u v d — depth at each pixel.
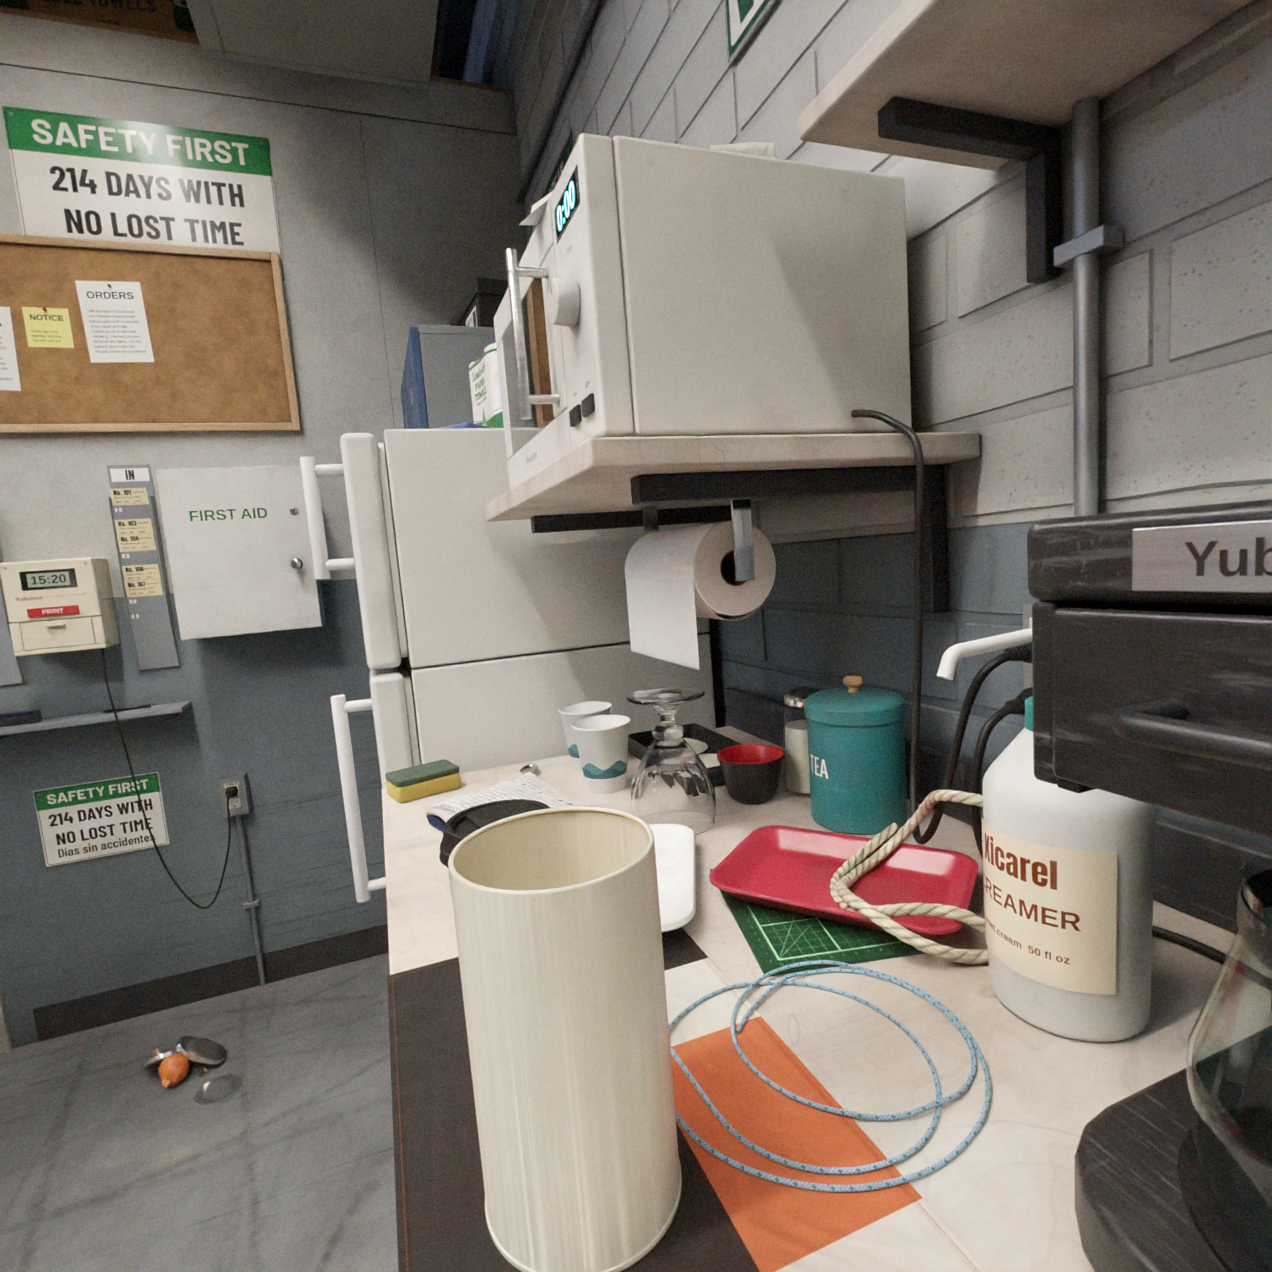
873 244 0.711
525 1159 0.303
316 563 1.069
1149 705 0.229
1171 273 0.530
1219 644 0.220
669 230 0.633
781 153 0.961
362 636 2.193
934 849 0.647
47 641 1.809
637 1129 0.310
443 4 2.636
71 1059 1.887
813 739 0.777
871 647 0.902
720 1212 0.334
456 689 1.124
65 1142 1.598
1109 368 0.581
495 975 0.296
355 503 1.049
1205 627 0.223
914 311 0.773
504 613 1.142
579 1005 0.293
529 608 1.156
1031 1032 0.439
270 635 2.101
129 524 1.919
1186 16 0.472
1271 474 0.485
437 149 2.157
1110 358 0.579
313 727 2.164
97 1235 1.357
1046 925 0.424
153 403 1.937
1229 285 0.496
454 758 1.132
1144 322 0.551
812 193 0.681
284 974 2.189
